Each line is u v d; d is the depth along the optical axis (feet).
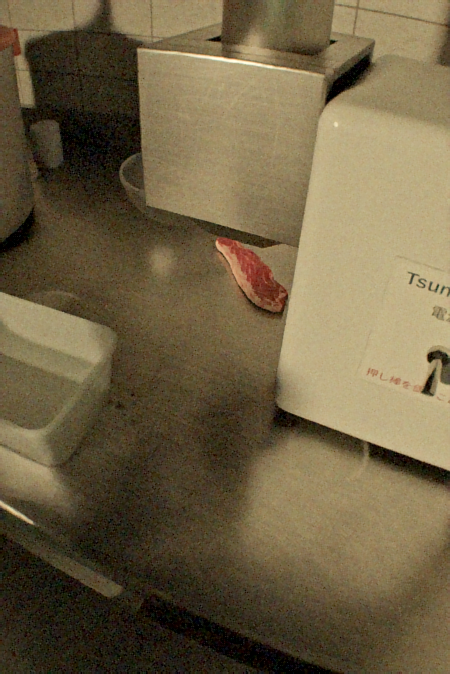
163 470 1.237
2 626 0.916
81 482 1.197
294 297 1.051
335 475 1.244
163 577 1.033
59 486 1.184
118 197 2.243
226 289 1.775
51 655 0.884
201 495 1.190
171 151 1.003
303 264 0.979
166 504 1.168
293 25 0.854
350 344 1.054
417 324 0.930
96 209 2.158
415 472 1.252
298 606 0.994
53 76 2.528
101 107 2.547
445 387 0.999
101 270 1.830
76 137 2.662
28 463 1.224
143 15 2.087
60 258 1.879
